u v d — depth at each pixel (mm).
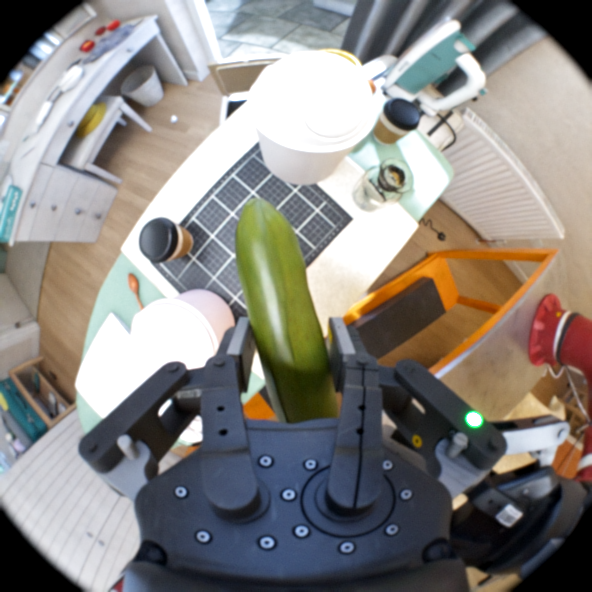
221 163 401
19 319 1072
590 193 331
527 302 441
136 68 908
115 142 1155
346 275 437
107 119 756
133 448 55
